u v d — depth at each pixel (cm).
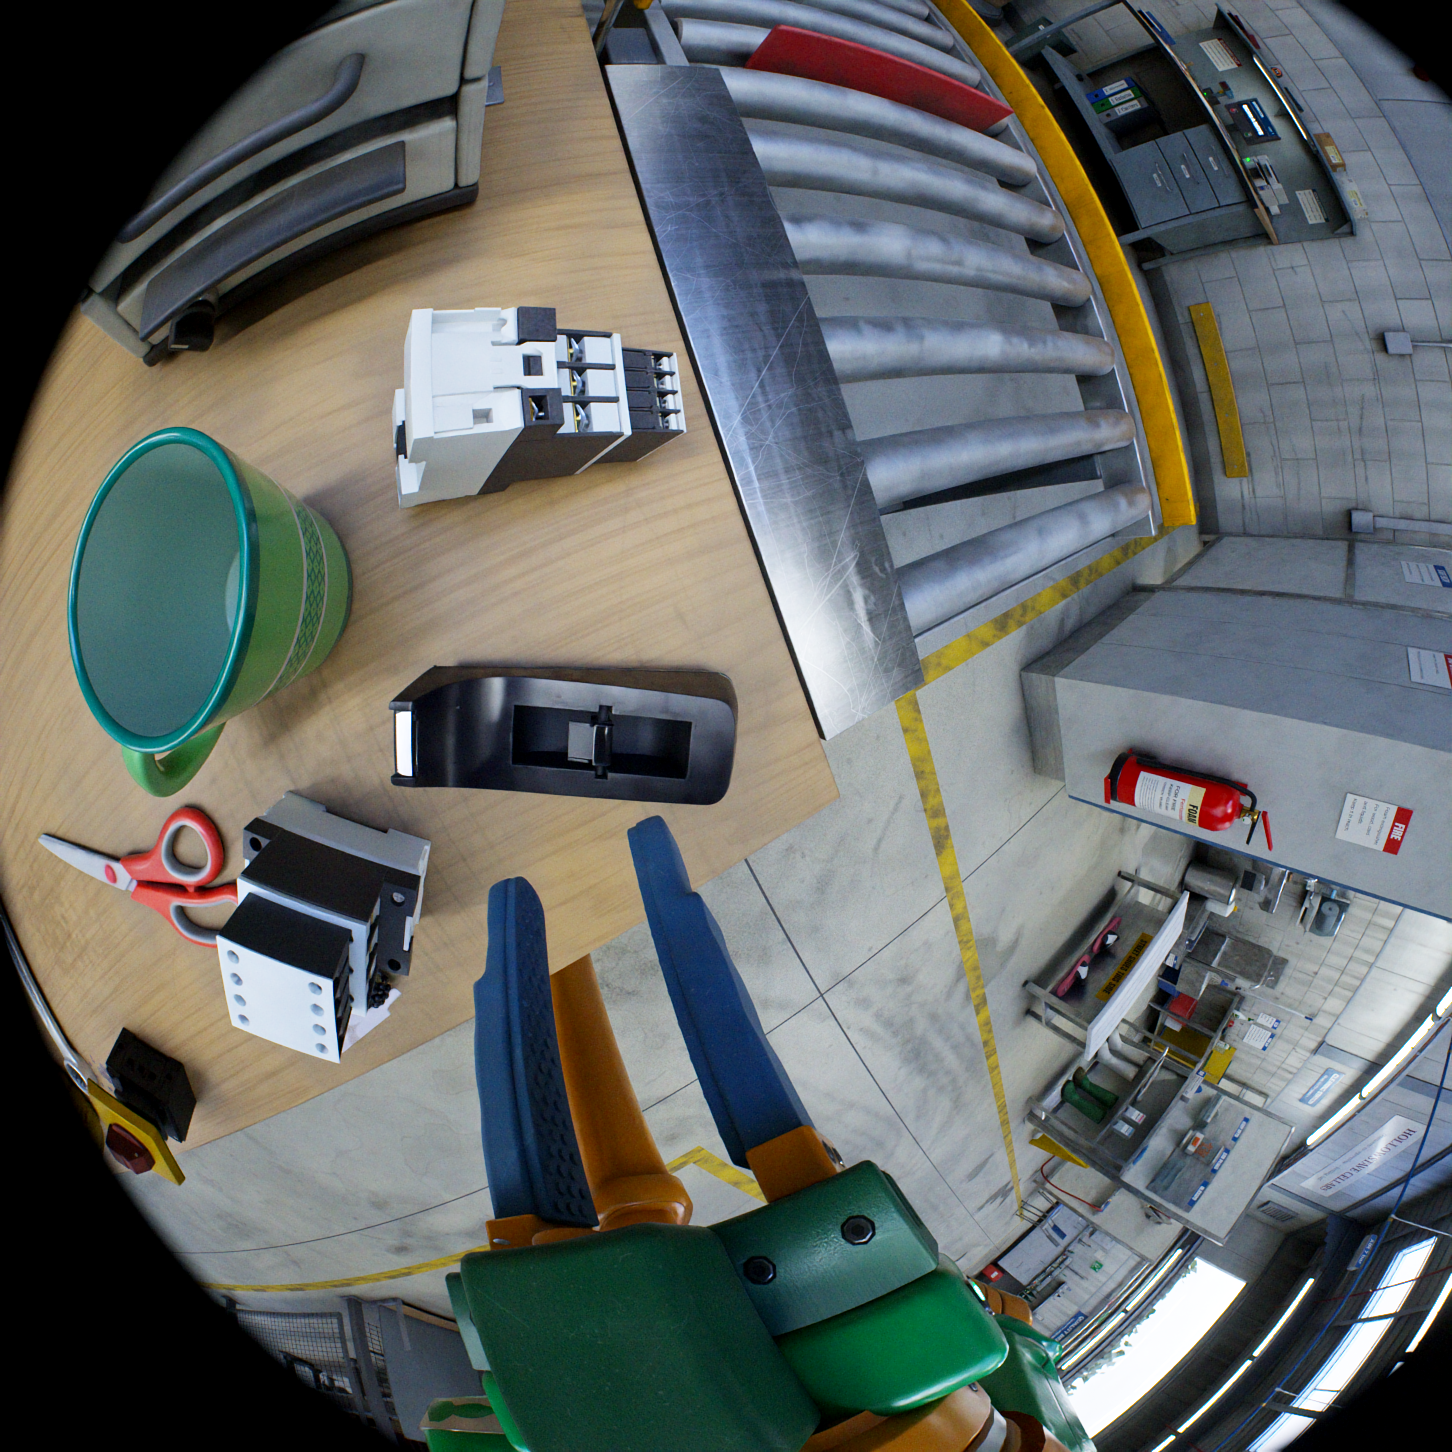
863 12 20.3
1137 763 127.7
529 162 13.1
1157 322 210.6
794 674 28.4
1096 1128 260.5
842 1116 163.6
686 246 19.7
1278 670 112.1
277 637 8.7
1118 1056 307.0
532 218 14.7
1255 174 91.7
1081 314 45.9
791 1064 142.1
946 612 35.6
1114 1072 296.1
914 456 31.5
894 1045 170.4
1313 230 102.1
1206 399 218.6
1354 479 166.3
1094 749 153.6
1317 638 117.5
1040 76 132.1
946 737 152.5
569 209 15.5
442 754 15.6
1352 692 89.7
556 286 16.8
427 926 18.7
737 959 123.8
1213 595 174.1
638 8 10.4
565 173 14.5
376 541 15.3
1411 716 71.8
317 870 11.6
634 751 23.4
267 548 7.3
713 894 116.9
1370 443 147.9
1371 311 106.0
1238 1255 341.7
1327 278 115.6
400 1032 17.5
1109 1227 306.5
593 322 18.4
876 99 23.7
